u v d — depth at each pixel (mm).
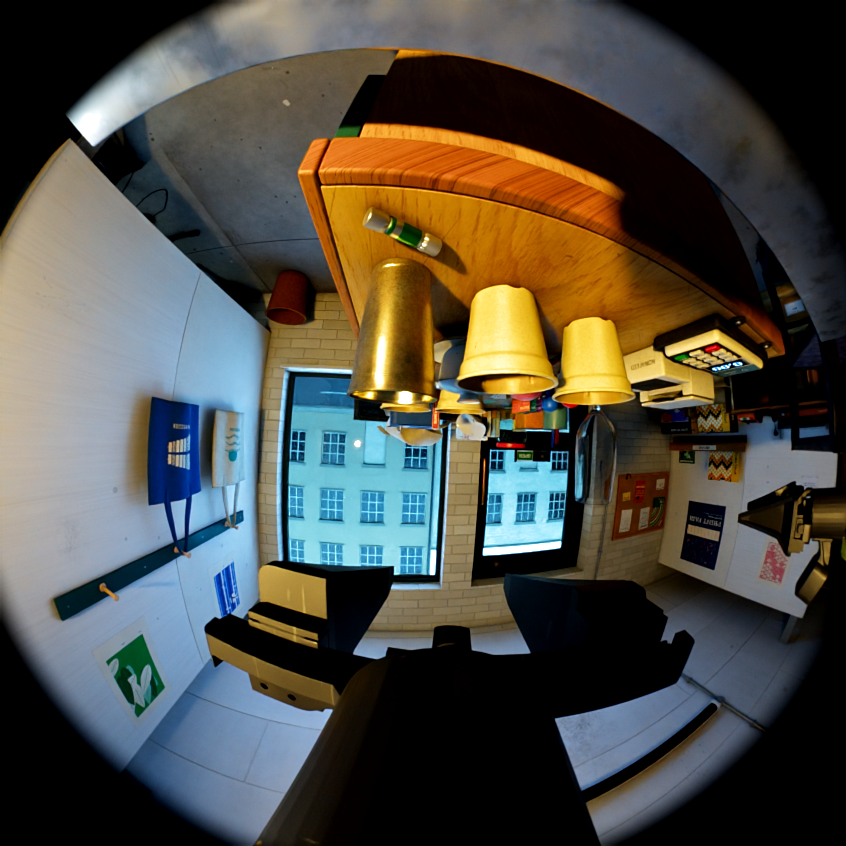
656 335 250
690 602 1432
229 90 309
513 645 1492
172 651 591
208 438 1106
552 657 54
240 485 1416
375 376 168
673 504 1955
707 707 390
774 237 70
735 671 496
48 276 197
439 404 457
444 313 274
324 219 138
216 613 989
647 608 57
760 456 1087
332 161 101
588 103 159
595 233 130
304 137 592
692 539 1642
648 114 54
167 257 654
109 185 265
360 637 97
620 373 226
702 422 1521
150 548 656
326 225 144
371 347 173
